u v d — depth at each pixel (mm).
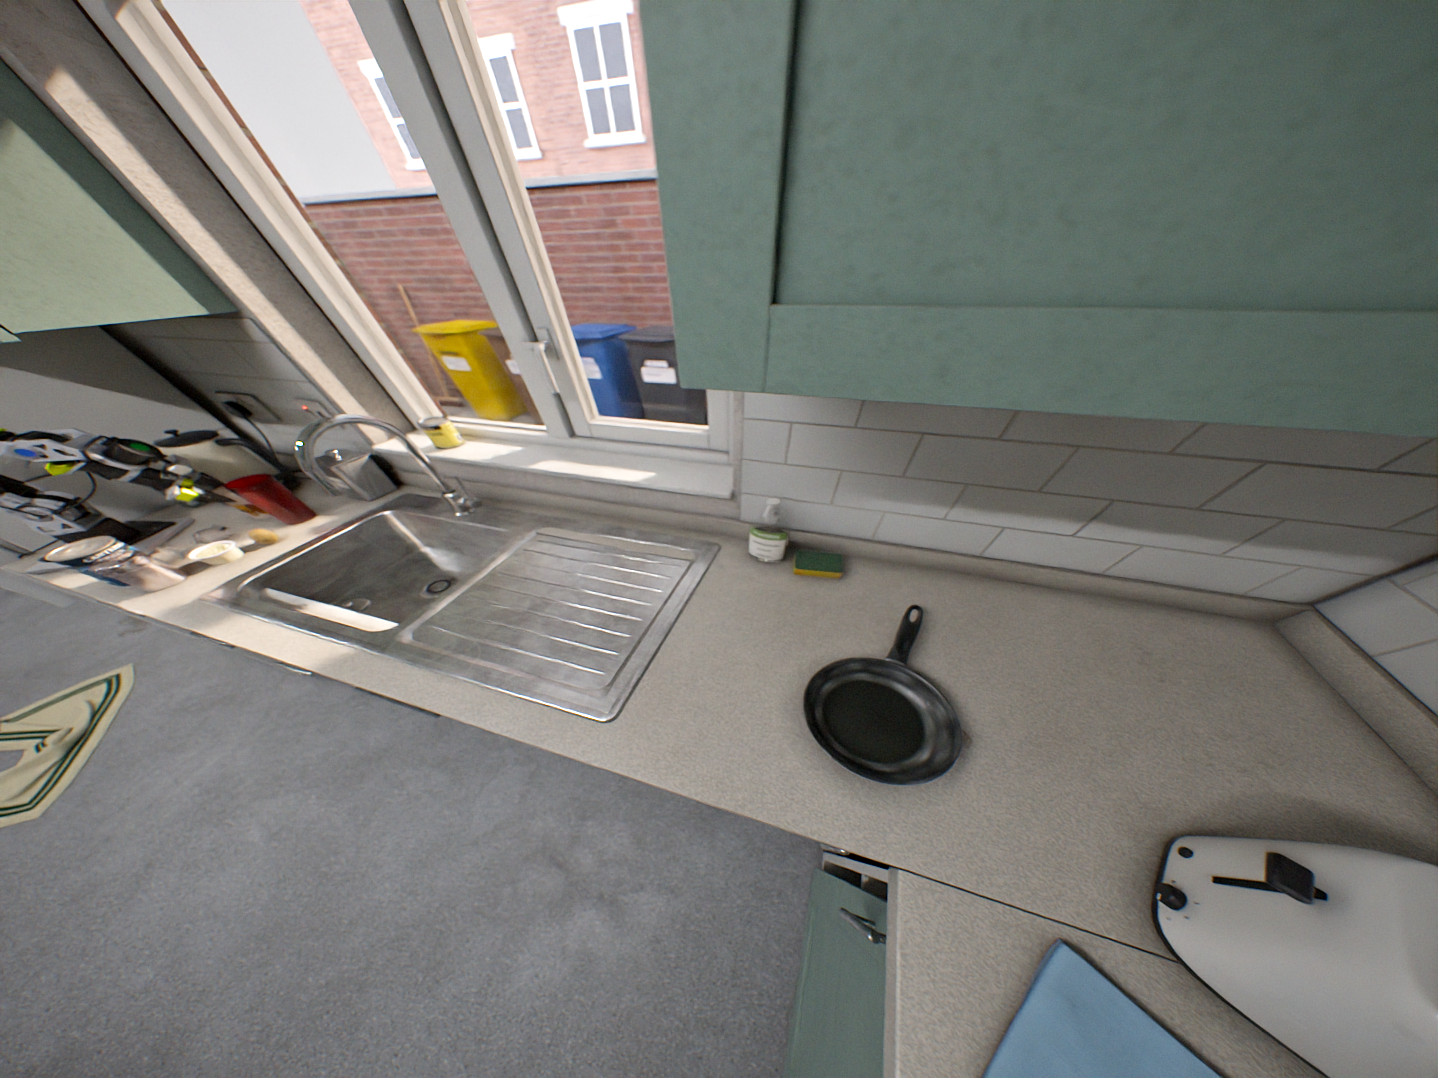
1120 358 220
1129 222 183
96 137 575
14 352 820
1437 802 453
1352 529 517
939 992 345
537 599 752
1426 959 247
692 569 806
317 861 1056
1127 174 172
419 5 461
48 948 931
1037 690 576
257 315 771
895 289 228
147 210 644
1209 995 341
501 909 971
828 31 164
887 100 174
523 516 981
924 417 555
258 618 720
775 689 585
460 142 557
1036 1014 327
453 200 606
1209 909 341
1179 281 194
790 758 506
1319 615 614
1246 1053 316
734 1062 782
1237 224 175
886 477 657
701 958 897
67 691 1489
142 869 1049
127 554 753
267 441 1117
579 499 948
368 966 897
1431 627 505
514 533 923
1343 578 576
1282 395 213
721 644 654
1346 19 133
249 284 751
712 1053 791
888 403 554
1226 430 466
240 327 801
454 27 476
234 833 1111
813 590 753
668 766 501
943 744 499
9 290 562
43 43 524
